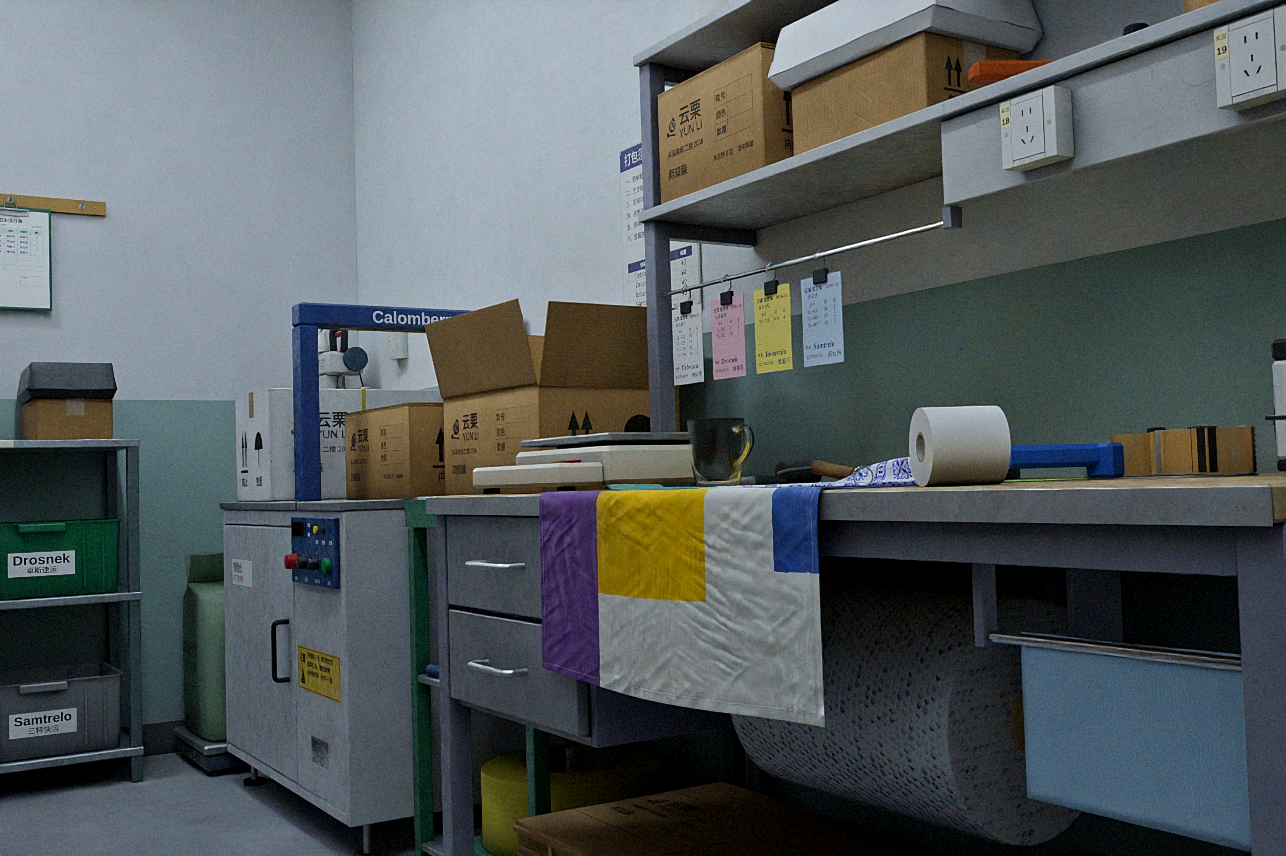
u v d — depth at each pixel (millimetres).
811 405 2381
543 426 2393
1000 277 1995
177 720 4047
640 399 2519
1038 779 1142
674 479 2001
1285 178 1604
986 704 1400
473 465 2617
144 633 4009
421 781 2716
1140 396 1782
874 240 1895
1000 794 1404
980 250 2031
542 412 2394
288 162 4342
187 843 2980
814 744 1562
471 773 2120
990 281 2012
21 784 3653
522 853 2128
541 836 2059
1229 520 909
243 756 3444
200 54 4203
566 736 1799
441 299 3834
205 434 4143
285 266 4317
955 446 1244
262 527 3285
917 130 1813
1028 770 1151
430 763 2729
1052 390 1910
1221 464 1342
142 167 4085
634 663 1576
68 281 3948
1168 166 1745
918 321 2146
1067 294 1887
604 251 3023
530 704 1848
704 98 2249
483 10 3583
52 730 3539
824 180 2103
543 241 3282
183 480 4098
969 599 1491
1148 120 1484
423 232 3950
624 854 1923
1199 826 1007
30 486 3858
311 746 2951
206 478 4137
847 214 2298
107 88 4041
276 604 3181
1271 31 1320
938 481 1261
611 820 2118
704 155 2249
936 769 1386
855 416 2279
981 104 1693
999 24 1847
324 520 2834
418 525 2713
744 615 1384
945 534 1171
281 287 4305
